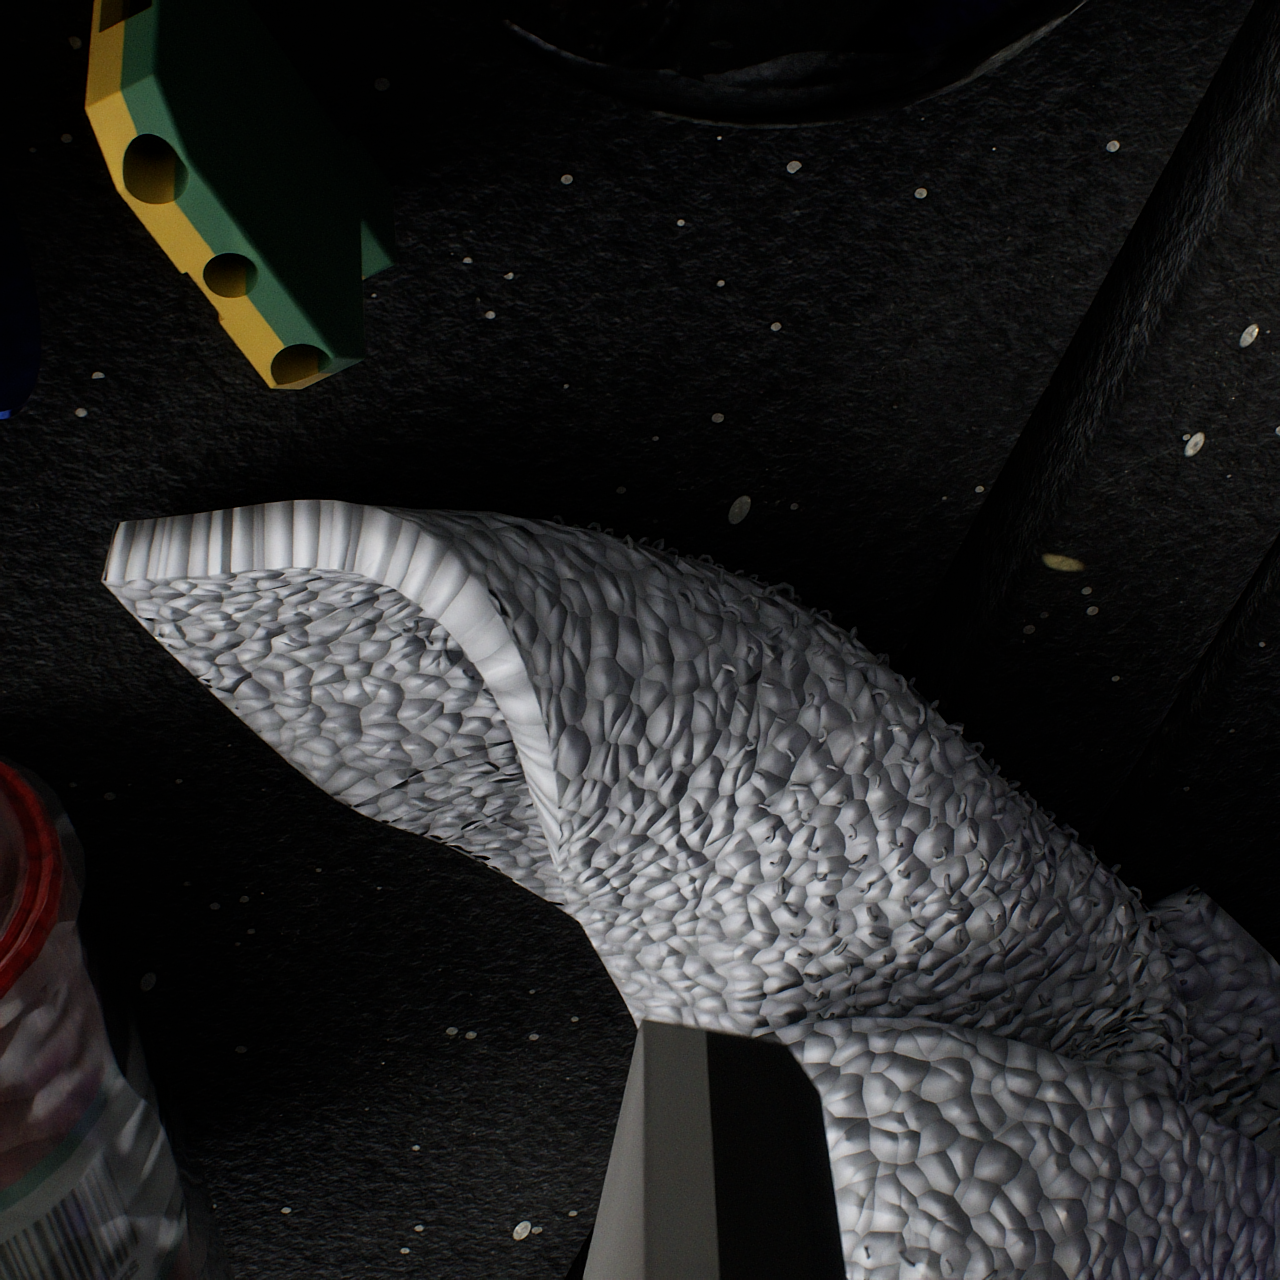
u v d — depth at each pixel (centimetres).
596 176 36.1
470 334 37.4
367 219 34.4
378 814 41.2
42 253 36.1
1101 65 35.7
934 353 38.3
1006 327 38.1
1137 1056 40.8
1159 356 38.7
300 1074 46.4
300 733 40.3
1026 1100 38.5
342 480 38.8
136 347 37.1
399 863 43.5
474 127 35.5
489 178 36.0
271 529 37.1
